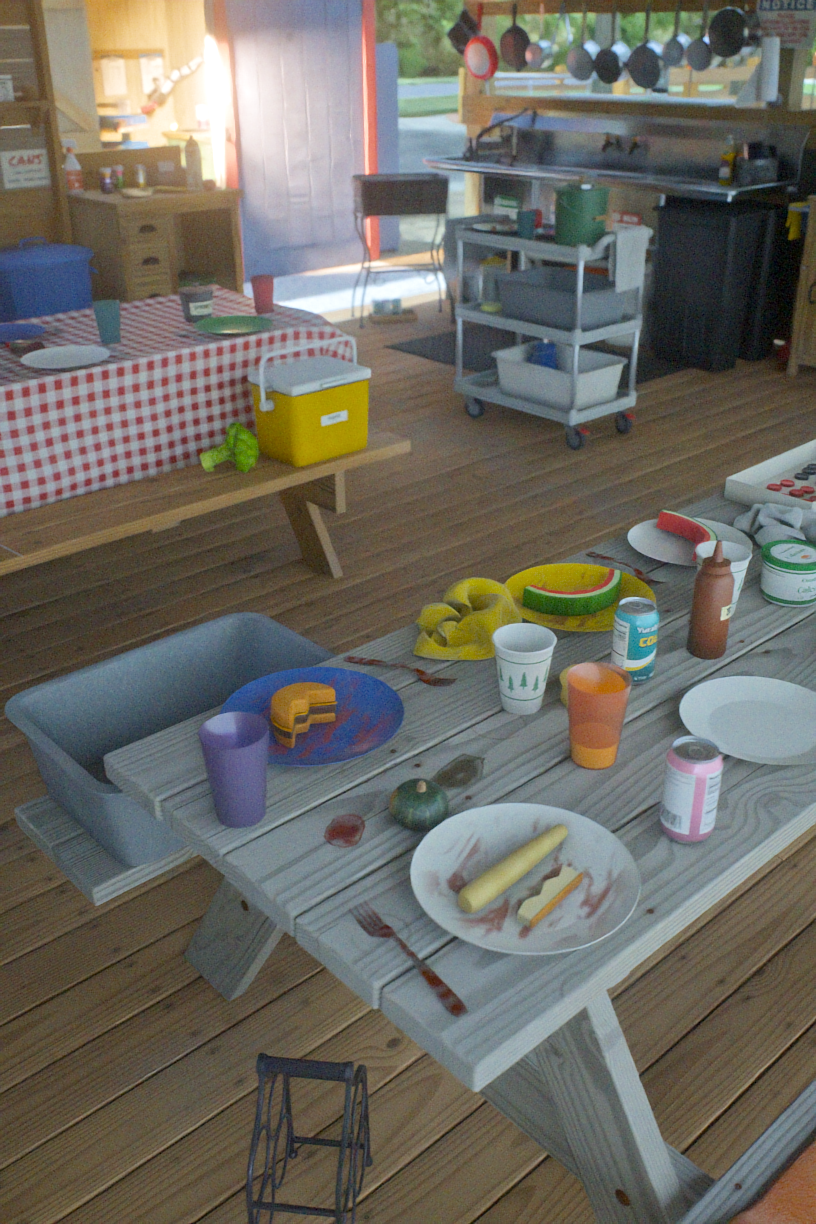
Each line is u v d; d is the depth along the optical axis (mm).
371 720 1614
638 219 6177
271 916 1309
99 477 3420
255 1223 1574
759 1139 1359
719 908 2359
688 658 1778
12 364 3398
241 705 1633
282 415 3429
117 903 2386
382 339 6753
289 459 3483
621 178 6106
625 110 6701
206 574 3836
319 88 8196
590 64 6737
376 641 1836
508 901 1278
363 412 3568
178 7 9815
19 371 3325
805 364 5911
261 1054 1584
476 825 1383
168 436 3540
